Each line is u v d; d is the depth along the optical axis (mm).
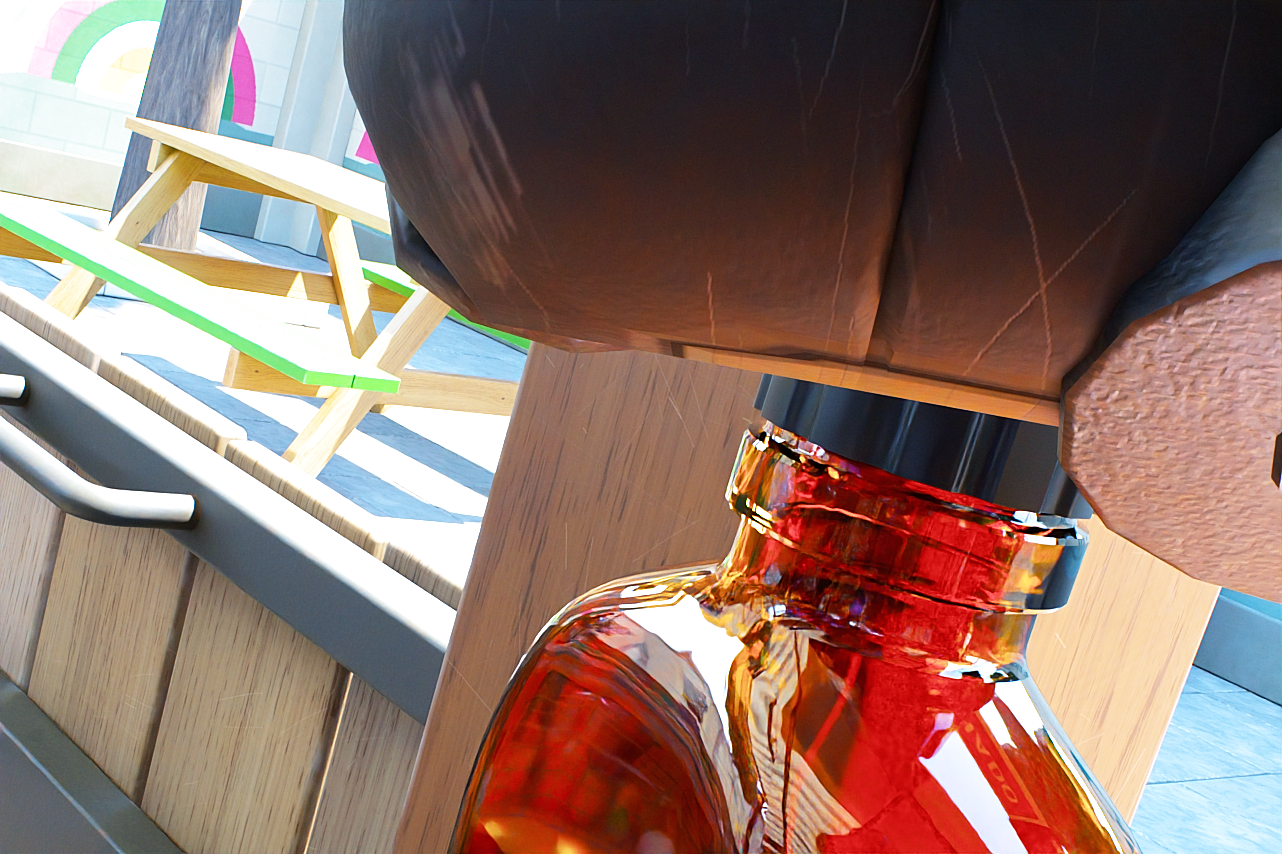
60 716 851
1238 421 61
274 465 731
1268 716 5455
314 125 9543
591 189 60
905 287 60
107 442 765
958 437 146
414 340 4436
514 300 66
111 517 685
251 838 727
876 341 64
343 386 4062
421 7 61
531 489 476
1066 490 150
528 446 478
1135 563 444
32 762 807
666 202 60
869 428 148
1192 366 59
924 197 58
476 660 490
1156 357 59
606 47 58
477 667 489
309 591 650
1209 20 55
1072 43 56
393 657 612
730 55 57
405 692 607
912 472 147
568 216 61
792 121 58
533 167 61
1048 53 56
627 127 59
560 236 62
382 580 643
